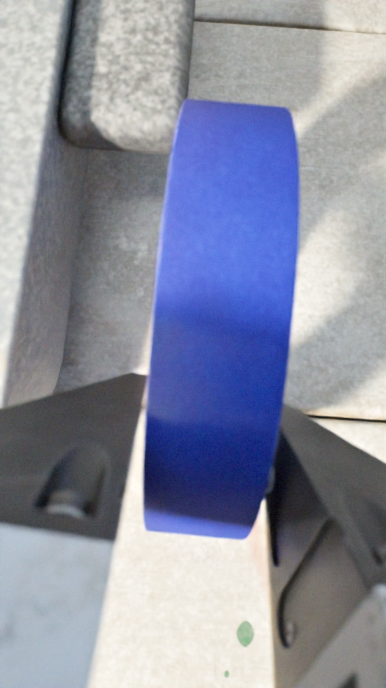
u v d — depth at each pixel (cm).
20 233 12.2
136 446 18.7
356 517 7.4
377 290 20.3
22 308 12.0
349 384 19.4
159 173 21.3
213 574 17.7
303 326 19.9
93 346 19.6
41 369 15.0
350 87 22.5
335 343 19.7
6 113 12.9
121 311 19.9
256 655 17.2
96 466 7.1
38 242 13.7
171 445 8.5
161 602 17.5
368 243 20.7
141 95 14.2
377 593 5.3
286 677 7.3
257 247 8.0
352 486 8.0
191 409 8.2
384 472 8.9
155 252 20.5
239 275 7.9
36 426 7.6
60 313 16.4
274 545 9.2
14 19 13.6
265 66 22.7
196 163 8.6
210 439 8.4
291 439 9.5
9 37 13.5
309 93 22.4
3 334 11.6
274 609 8.3
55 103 14.3
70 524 5.5
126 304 20.0
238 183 8.4
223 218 8.1
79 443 7.4
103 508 5.9
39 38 13.5
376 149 21.8
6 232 12.2
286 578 8.1
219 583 17.7
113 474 6.7
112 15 14.9
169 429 8.3
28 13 13.6
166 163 21.5
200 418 8.2
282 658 7.6
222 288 7.9
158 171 21.4
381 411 19.3
